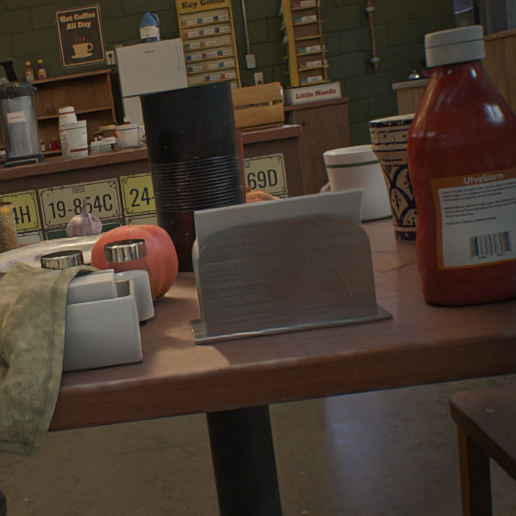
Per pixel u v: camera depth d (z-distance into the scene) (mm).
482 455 1136
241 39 6672
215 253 577
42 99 6756
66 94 6747
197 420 2339
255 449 886
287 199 564
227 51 6577
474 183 562
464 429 1085
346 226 570
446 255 573
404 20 6624
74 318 556
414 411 2171
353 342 534
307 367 520
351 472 1880
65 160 2837
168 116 801
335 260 573
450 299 577
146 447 2202
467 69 560
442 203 570
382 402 2265
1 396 521
